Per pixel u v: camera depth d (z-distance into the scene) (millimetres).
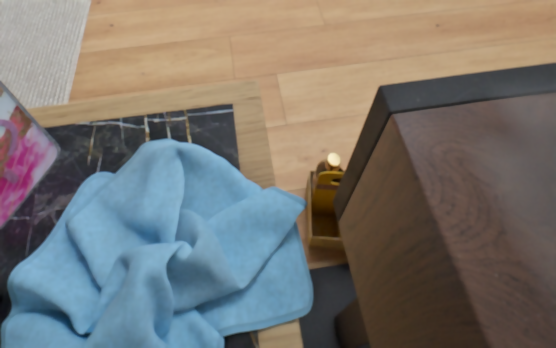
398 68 1371
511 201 245
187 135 385
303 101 1287
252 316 282
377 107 314
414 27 1504
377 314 374
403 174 277
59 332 264
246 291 293
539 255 225
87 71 1390
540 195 247
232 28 1521
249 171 362
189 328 274
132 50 1454
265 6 1603
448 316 236
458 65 1374
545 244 228
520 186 251
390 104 295
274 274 300
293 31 1504
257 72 1373
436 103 294
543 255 225
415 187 260
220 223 312
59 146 379
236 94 421
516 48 1422
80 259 309
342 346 820
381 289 353
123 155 371
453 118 285
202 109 405
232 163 364
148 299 257
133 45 1471
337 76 1353
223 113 401
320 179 857
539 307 208
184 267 275
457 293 222
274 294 293
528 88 302
